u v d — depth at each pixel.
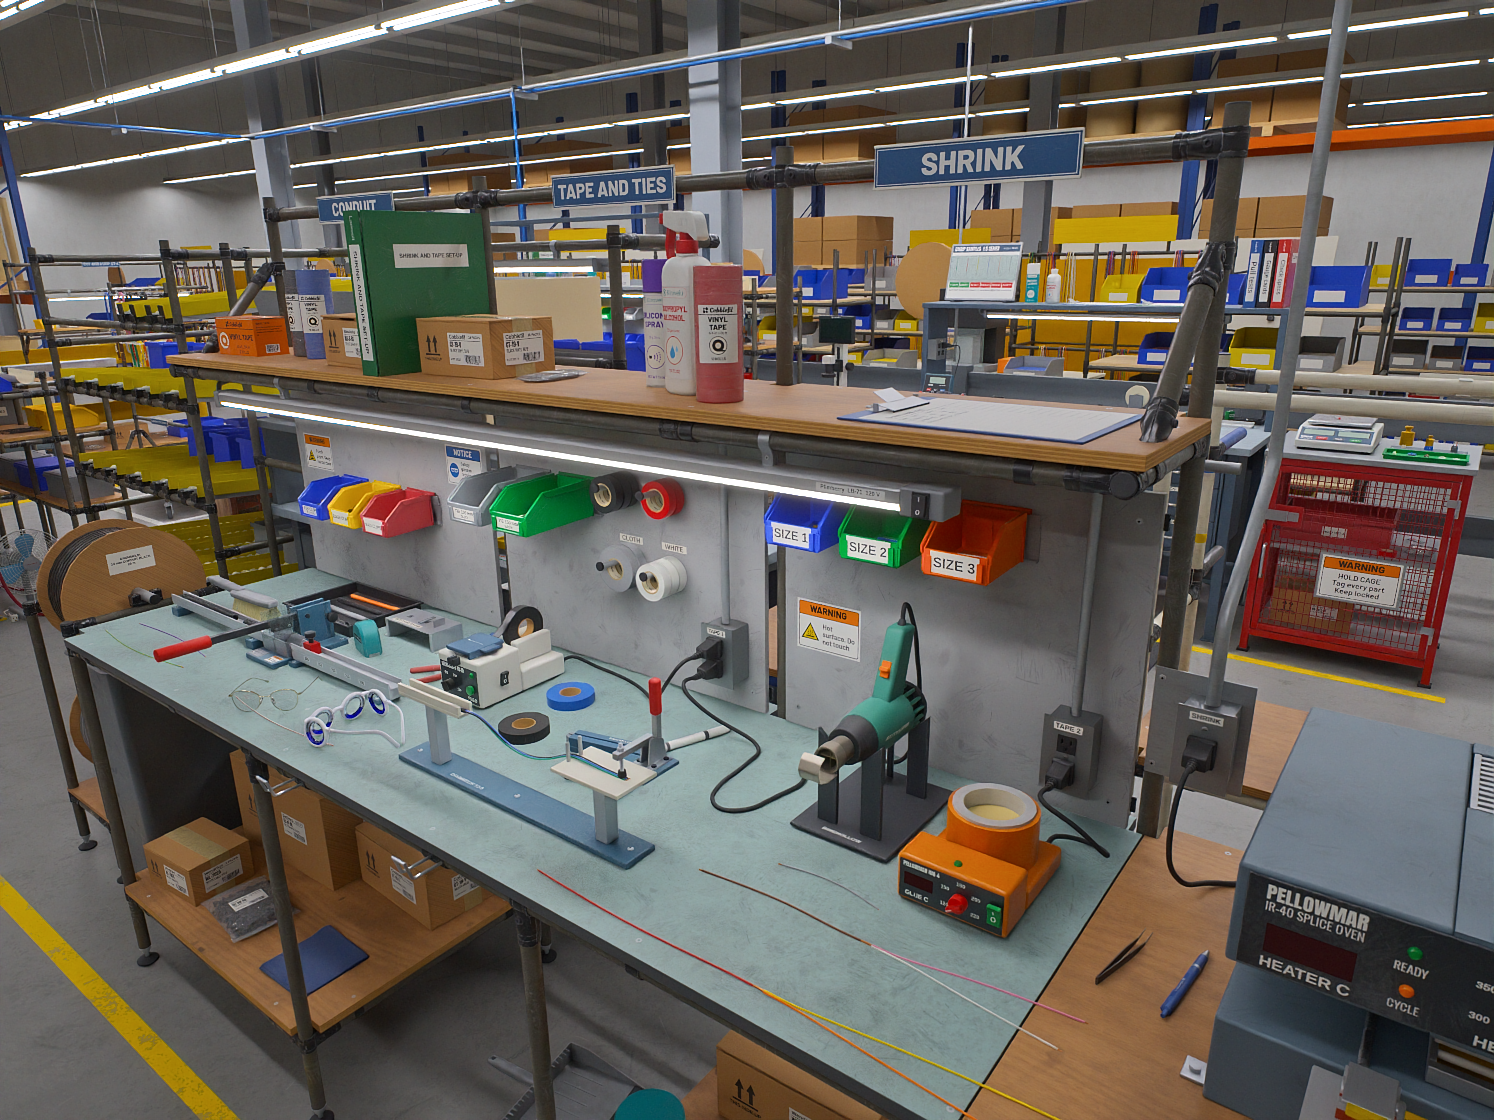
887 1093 0.974
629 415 1.452
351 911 2.302
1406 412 1.485
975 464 1.124
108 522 2.843
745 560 1.719
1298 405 1.570
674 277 1.447
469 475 2.146
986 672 1.480
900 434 1.167
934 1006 1.086
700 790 1.535
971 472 1.132
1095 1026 1.054
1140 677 1.336
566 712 1.807
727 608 1.735
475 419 2.085
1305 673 4.084
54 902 2.739
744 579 1.731
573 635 2.062
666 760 1.384
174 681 1.970
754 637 1.750
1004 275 5.168
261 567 3.711
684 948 1.183
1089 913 1.234
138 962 2.485
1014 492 1.382
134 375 3.666
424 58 21.657
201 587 2.913
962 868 1.213
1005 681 1.464
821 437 1.253
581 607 2.023
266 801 1.789
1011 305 5.047
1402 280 5.353
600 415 1.482
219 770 2.644
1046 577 1.384
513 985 2.396
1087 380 5.385
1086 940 1.186
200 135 9.266
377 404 2.296
